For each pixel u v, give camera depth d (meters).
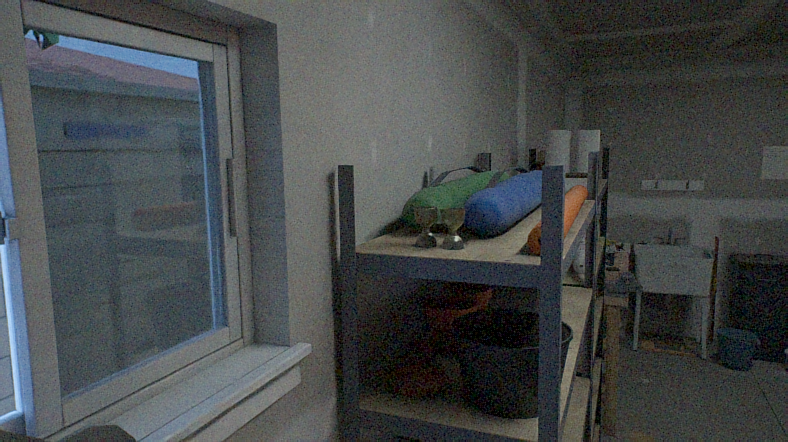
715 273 5.023
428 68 1.691
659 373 4.430
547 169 0.975
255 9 0.909
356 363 1.178
